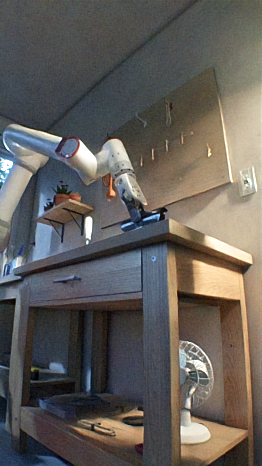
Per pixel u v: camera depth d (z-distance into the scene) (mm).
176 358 643
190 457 662
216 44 1369
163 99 1559
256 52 1178
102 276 876
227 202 1140
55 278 1086
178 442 587
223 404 959
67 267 1039
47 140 925
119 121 1867
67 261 992
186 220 1273
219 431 836
